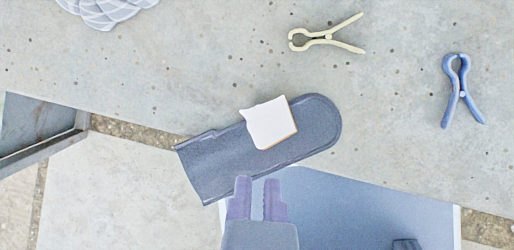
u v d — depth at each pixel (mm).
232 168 373
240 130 370
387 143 368
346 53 356
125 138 1210
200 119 377
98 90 380
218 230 1239
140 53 370
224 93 371
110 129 1208
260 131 343
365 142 369
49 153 1014
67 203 1262
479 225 1174
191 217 1238
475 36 345
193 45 365
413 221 955
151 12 363
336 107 361
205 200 385
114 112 382
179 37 365
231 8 356
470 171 366
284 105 341
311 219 973
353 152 371
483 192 369
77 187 1250
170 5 360
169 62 370
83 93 381
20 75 383
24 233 1304
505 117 355
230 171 374
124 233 1266
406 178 372
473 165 365
